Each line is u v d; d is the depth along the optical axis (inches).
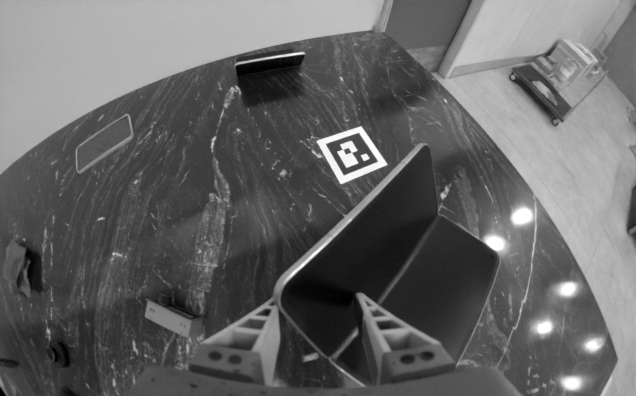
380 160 17.82
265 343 2.72
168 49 17.30
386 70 24.12
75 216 10.65
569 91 118.87
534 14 79.62
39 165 11.13
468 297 6.17
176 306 10.00
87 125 14.73
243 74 20.00
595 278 50.46
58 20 7.80
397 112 20.90
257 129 17.58
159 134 15.84
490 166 19.42
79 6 8.66
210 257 12.19
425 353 2.43
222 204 14.07
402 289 6.26
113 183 12.90
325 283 4.46
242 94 19.28
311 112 19.30
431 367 2.16
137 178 13.61
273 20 21.29
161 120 16.55
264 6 19.54
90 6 9.45
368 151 18.08
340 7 23.80
